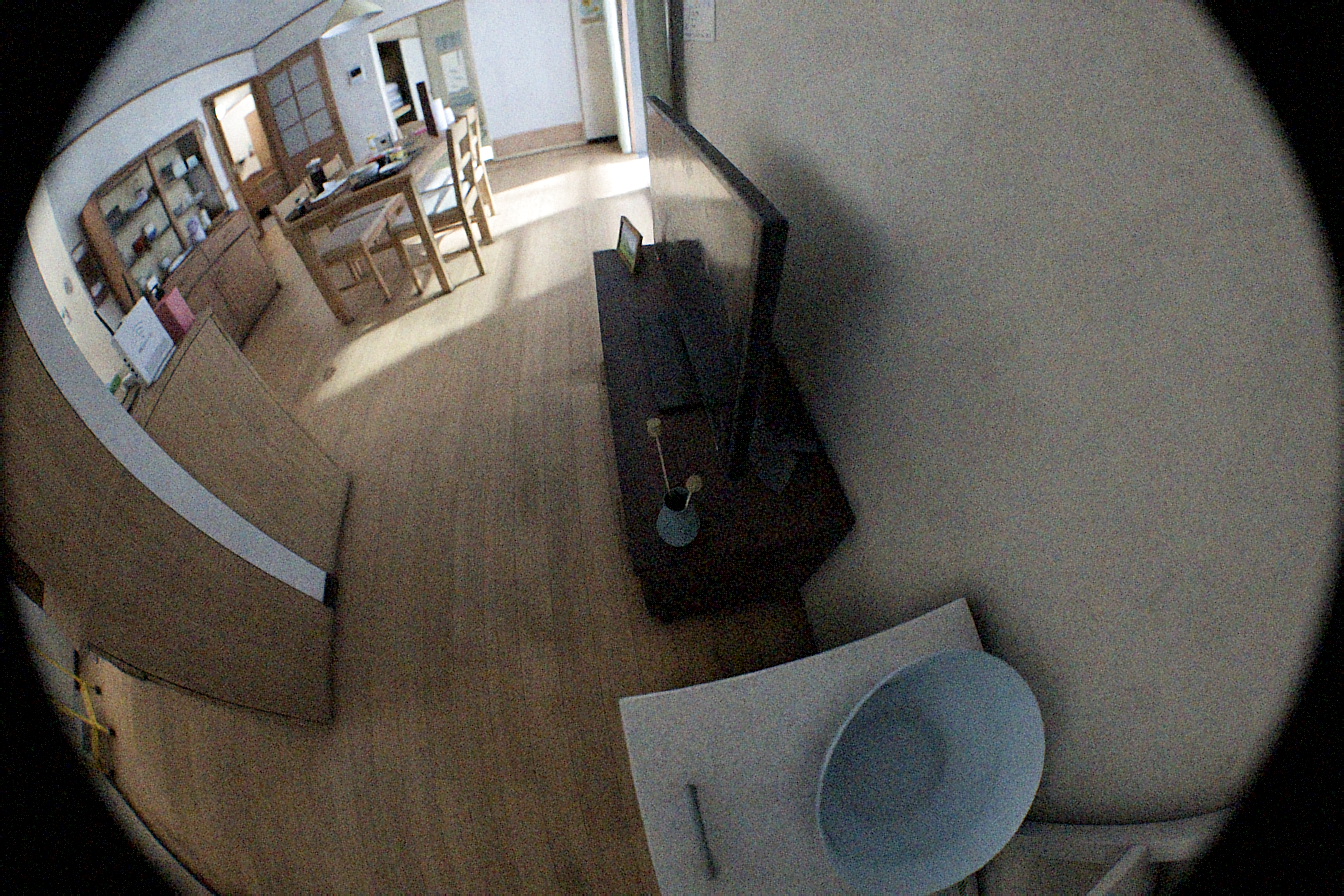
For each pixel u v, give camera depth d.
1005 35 0.178
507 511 1.297
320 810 0.606
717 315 0.580
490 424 1.512
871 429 0.650
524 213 2.649
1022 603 0.336
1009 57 0.191
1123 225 0.165
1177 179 0.095
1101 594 0.227
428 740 0.845
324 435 1.506
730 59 0.806
